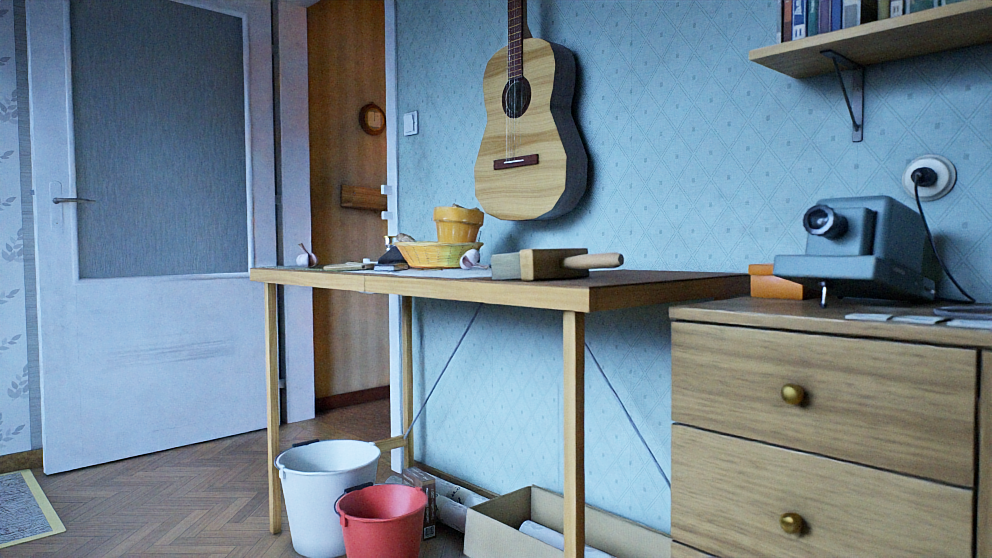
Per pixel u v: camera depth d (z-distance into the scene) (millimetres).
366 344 3560
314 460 1989
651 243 1608
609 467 1729
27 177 2506
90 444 2534
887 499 844
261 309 3011
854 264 968
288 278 1751
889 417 839
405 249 1699
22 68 2486
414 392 2376
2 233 2457
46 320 2422
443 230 1753
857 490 870
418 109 2295
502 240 2002
